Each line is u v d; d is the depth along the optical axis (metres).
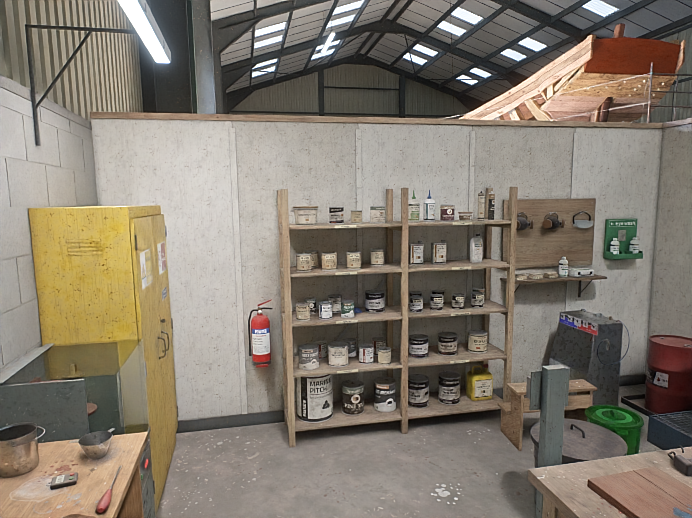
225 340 3.824
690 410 3.899
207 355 3.810
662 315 4.464
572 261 4.341
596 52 11.119
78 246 2.430
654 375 4.003
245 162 3.679
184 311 3.730
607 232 4.375
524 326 4.357
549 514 1.765
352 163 3.847
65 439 1.945
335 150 3.806
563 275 4.208
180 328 3.741
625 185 4.380
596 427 2.686
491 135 4.055
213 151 3.622
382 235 3.975
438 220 3.949
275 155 3.718
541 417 1.908
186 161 3.592
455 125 3.980
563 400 1.884
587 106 12.286
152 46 2.488
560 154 4.208
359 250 3.943
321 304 3.563
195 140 3.586
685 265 4.209
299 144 3.744
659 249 4.466
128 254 2.485
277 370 3.942
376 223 3.603
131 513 1.960
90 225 2.431
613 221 4.372
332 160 3.812
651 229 4.498
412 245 3.763
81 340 2.493
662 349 3.925
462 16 22.287
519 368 4.403
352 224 3.508
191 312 3.742
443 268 3.646
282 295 3.799
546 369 1.862
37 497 1.521
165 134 3.539
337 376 4.055
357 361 3.782
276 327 3.894
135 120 3.486
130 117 3.465
